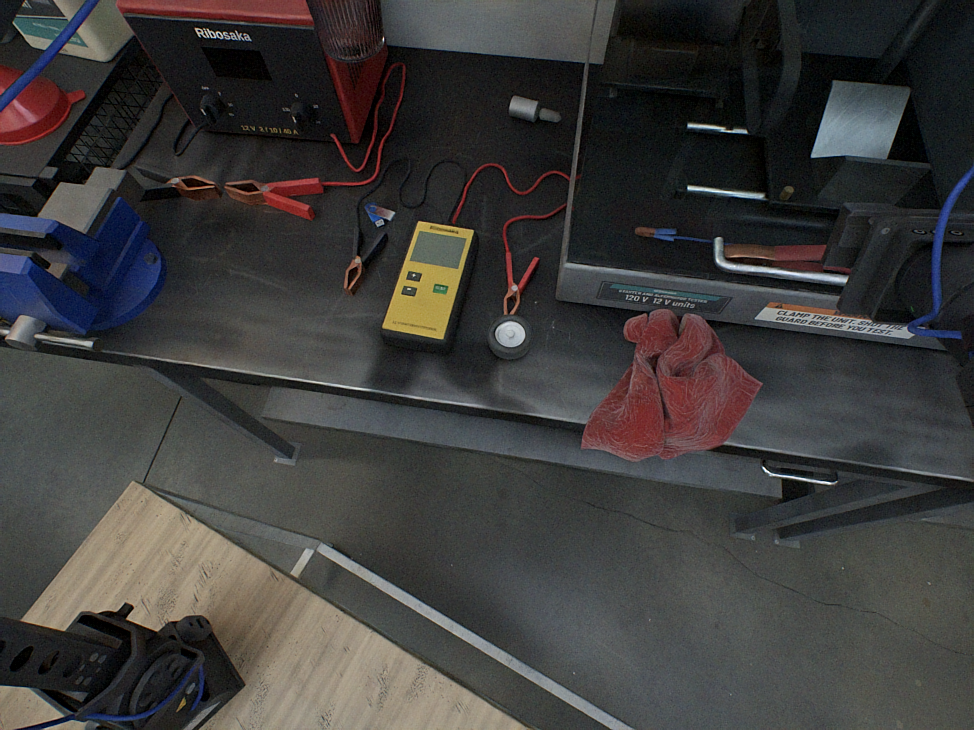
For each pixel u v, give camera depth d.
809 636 1.348
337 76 0.763
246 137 0.900
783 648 1.338
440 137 0.891
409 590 1.413
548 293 0.754
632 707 1.290
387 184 0.848
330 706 0.572
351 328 0.735
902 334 0.668
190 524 0.657
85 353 0.748
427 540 1.467
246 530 0.964
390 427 1.402
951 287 0.296
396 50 0.991
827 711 1.279
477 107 0.921
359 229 0.788
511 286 0.738
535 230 0.803
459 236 0.747
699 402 0.644
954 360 0.697
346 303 0.753
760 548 1.441
